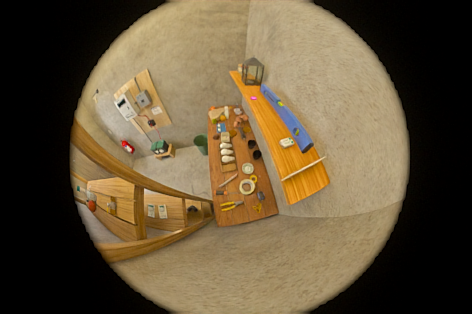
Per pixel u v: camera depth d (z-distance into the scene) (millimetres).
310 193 217
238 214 639
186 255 177
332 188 222
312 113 275
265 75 504
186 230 422
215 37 434
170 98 926
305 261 83
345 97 121
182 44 393
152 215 463
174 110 1109
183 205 569
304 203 377
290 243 187
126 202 164
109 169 89
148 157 1739
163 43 273
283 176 241
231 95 1168
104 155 73
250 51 551
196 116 1336
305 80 242
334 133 202
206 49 543
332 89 153
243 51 639
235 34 433
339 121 172
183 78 768
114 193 157
